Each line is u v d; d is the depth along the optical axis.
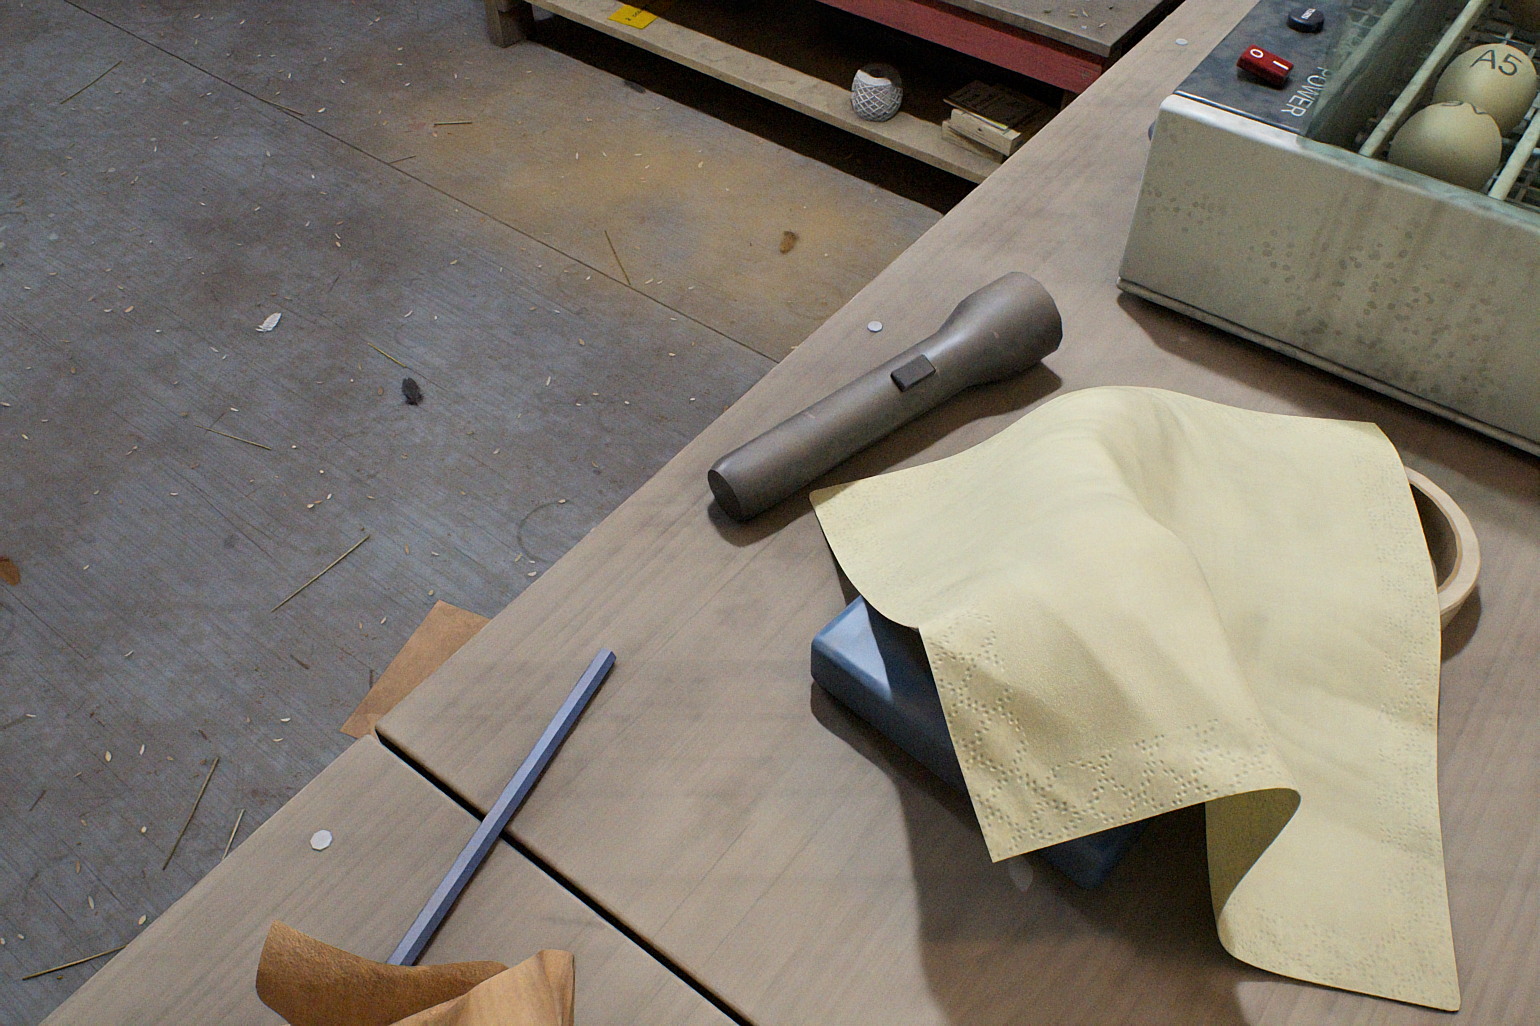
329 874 0.419
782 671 0.471
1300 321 0.557
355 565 1.612
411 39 2.489
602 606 0.491
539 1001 0.337
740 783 0.440
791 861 0.421
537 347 1.885
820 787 0.439
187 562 1.618
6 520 1.667
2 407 1.809
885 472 0.537
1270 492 0.500
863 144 2.234
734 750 0.449
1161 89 0.736
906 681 0.434
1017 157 0.691
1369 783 0.436
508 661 0.475
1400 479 0.504
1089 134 0.706
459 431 1.770
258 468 1.726
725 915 0.409
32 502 1.688
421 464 1.728
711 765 0.445
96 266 2.022
